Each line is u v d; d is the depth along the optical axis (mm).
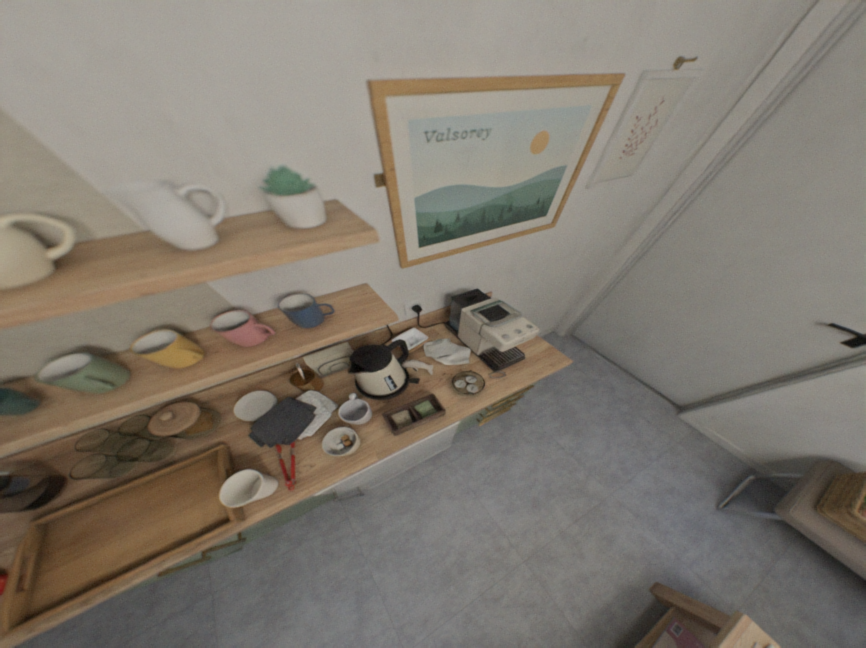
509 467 1492
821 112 808
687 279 1325
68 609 544
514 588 1153
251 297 649
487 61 481
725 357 1378
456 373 950
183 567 686
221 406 859
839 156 823
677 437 1611
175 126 373
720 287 1237
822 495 1055
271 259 408
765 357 1244
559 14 474
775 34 743
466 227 781
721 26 644
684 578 1176
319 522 1315
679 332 1496
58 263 378
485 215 778
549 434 1623
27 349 513
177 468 715
